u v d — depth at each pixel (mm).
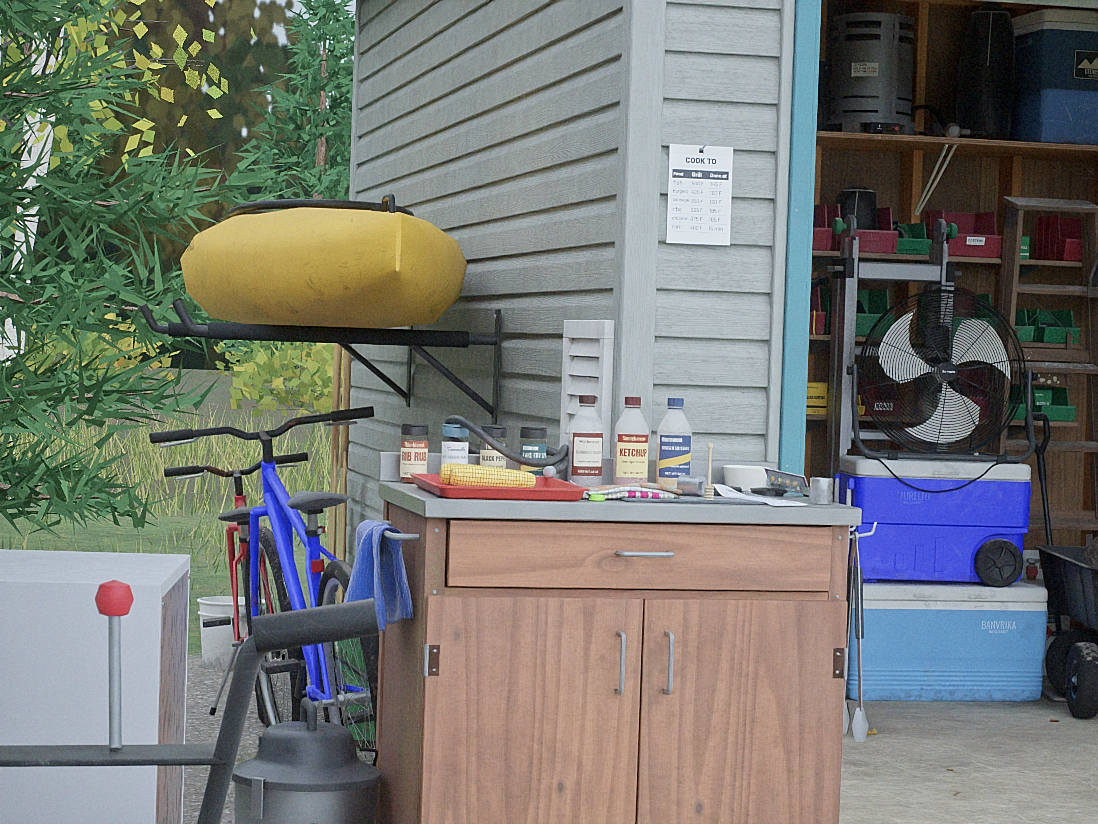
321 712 8226
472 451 5442
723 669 4959
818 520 4968
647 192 5508
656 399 5542
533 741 4883
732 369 5575
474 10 7372
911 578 8977
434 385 7781
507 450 5240
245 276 6540
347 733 5219
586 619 4897
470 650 4850
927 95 10071
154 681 3487
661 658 4931
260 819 5125
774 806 4991
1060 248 9811
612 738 4916
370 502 8969
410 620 5028
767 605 4973
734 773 4971
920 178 9929
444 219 7690
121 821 3490
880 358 9075
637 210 5504
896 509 8959
